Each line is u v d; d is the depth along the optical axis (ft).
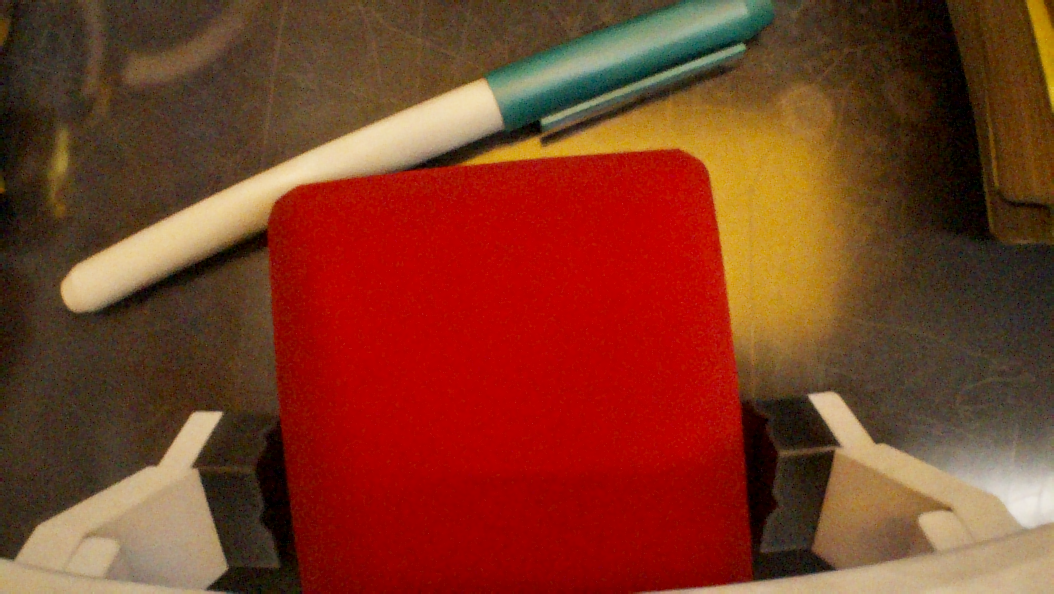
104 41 0.445
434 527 0.287
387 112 0.432
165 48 0.442
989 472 0.397
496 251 0.298
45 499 0.410
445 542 0.286
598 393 0.292
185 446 0.315
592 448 0.290
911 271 0.413
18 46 0.448
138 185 0.432
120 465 0.412
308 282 0.305
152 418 0.415
